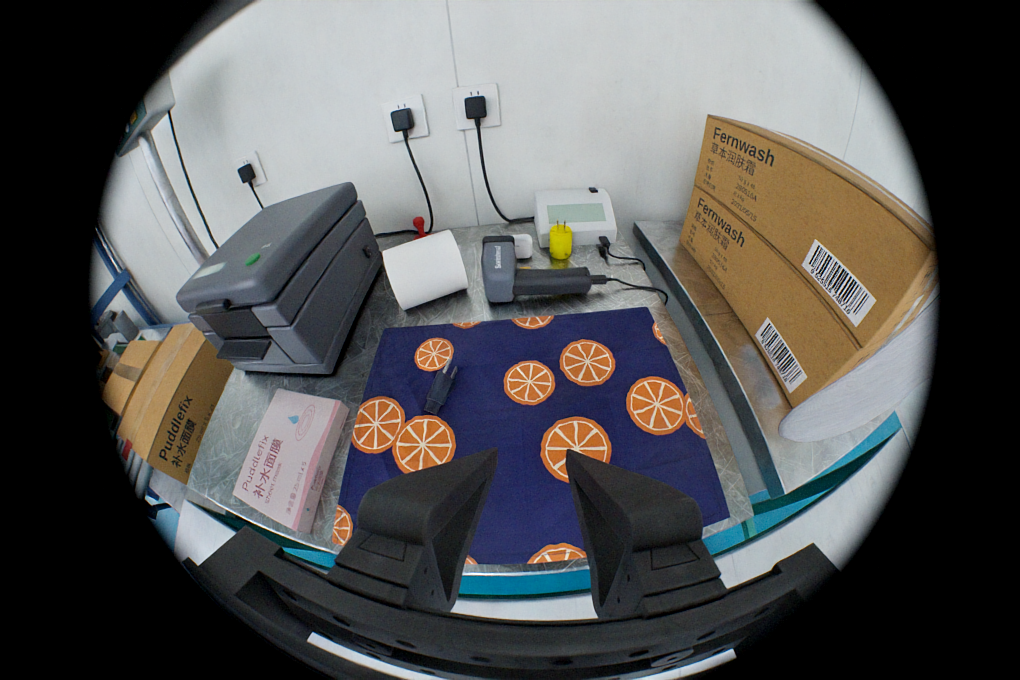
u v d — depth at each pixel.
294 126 0.421
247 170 0.434
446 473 0.082
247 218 0.543
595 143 0.508
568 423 0.278
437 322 0.401
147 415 0.216
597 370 0.323
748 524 0.473
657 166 0.538
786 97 0.375
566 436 0.268
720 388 0.333
